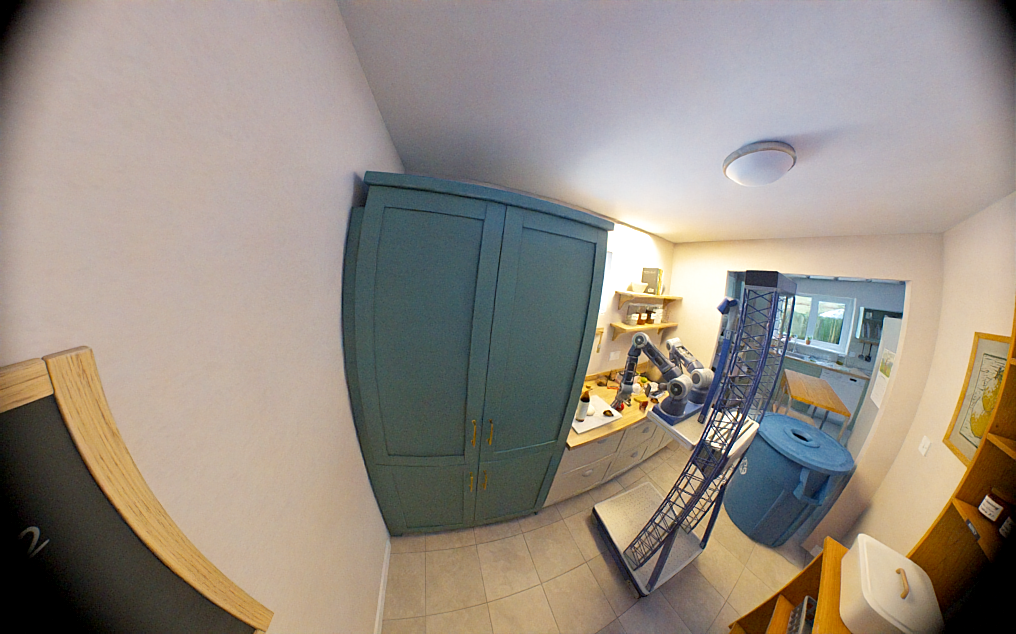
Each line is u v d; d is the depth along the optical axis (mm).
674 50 229
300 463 238
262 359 212
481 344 700
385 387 600
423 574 427
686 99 338
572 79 398
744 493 545
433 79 426
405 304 619
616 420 1038
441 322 660
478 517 740
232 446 108
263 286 226
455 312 674
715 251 1444
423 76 410
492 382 720
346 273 558
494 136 733
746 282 473
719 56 192
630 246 1674
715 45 177
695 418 703
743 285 2469
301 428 279
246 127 131
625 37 242
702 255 1583
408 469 616
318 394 378
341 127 370
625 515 742
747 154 384
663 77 305
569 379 845
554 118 579
